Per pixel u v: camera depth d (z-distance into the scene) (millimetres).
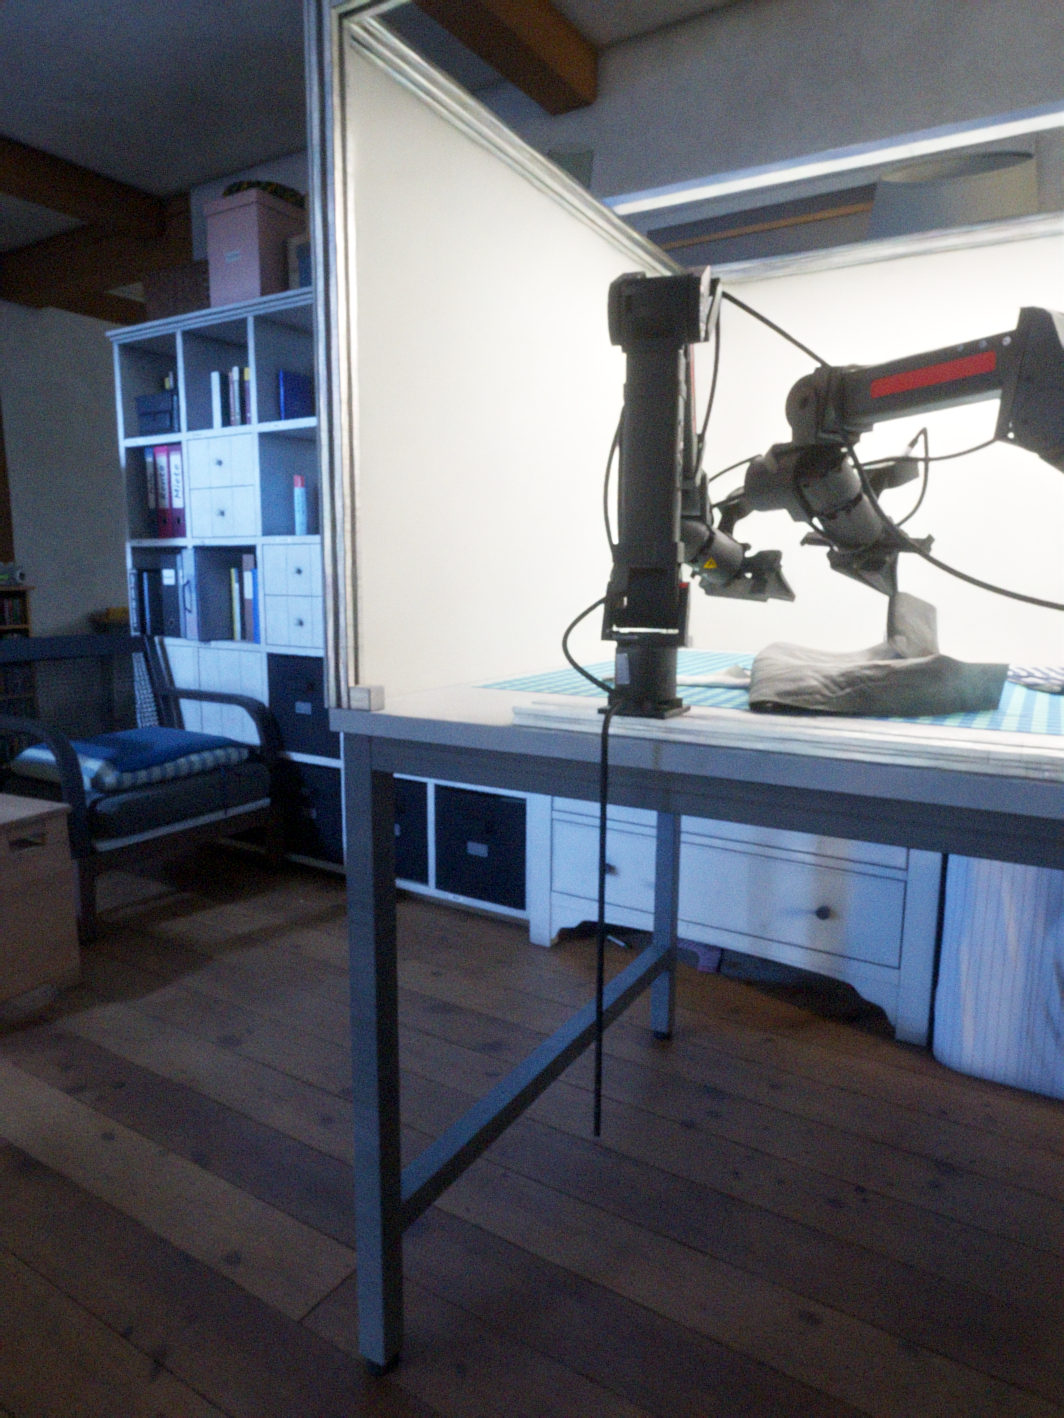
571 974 2316
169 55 2635
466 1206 1467
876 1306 1272
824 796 773
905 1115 1723
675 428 829
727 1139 1646
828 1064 1900
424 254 1108
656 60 2508
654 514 844
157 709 3264
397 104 1043
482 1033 2017
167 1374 1157
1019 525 1565
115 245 3852
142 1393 1130
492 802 2591
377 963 1063
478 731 930
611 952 2453
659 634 846
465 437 1216
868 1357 1189
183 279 3076
